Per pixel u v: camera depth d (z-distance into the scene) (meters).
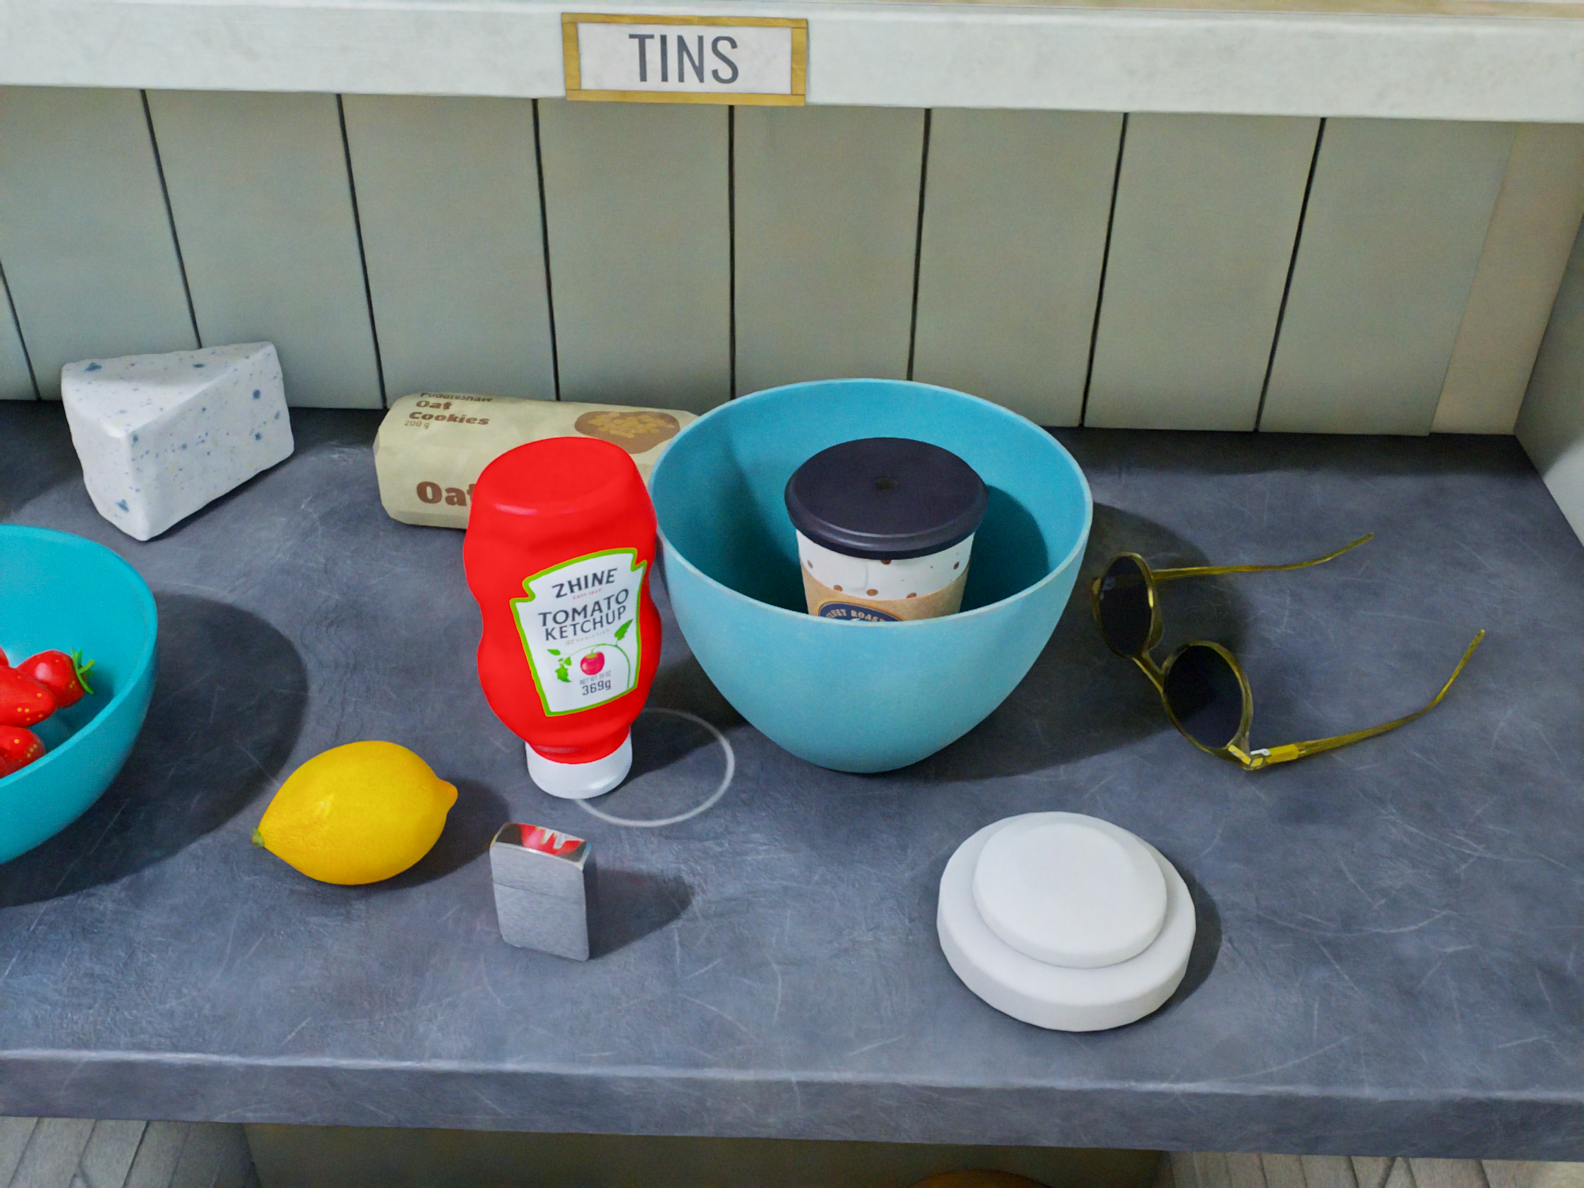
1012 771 0.729
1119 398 0.943
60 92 0.850
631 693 0.688
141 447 0.824
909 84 0.570
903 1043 0.613
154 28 0.564
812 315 0.916
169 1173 1.224
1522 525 0.886
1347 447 0.946
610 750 0.703
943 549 0.666
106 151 0.868
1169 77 0.566
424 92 0.576
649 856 0.685
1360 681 0.782
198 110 0.854
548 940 0.637
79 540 0.728
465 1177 1.435
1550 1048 0.616
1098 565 0.852
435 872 0.676
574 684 0.666
